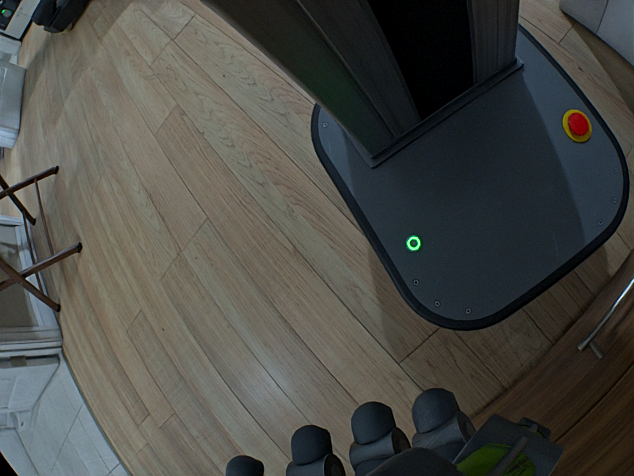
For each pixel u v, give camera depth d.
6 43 2.198
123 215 1.048
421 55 0.318
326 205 0.782
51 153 1.379
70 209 1.217
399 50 0.296
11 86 1.758
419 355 0.678
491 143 0.436
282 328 0.794
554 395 0.333
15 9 2.068
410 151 0.477
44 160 1.415
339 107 0.338
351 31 0.248
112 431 1.036
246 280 0.841
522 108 0.421
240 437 0.813
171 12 1.101
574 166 0.388
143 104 1.073
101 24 1.369
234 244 0.862
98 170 1.144
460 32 0.307
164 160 0.991
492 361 0.621
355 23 0.241
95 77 1.272
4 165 1.848
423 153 0.470
